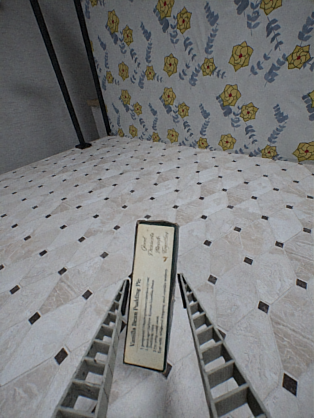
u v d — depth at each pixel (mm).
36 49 1156
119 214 434
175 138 793
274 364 197
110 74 816
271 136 576
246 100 564
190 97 661
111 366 95
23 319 257
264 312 239
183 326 233
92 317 252
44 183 604
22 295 287
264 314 237
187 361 205
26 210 482
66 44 1278
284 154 581
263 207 411
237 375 85
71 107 787
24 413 183
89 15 723
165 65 652
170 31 586
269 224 367
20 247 373
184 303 126
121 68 766
